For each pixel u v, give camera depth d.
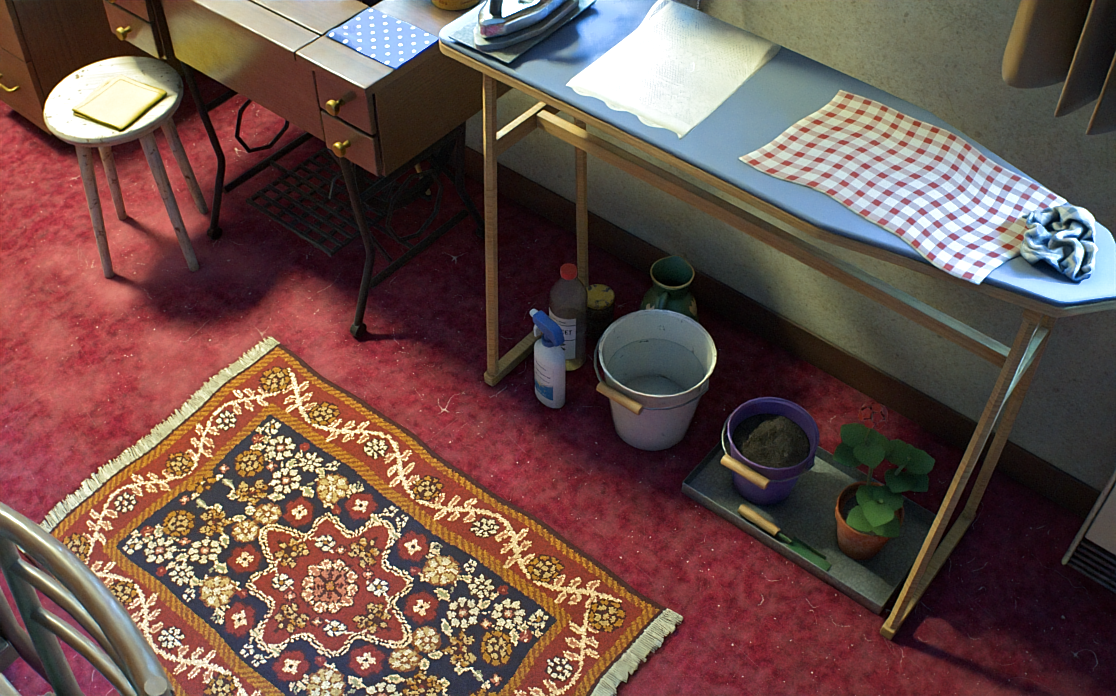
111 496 2.367
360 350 2.653
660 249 2.743
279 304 2.750
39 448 2.460
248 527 2.326
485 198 2.228
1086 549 2.060
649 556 2.292
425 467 2.423
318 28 2.160
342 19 2.179
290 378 2.584
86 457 2.446
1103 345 2.071
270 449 2.455
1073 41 1.568
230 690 2.085
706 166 1.749
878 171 1.741
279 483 2.399
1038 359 1.890
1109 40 1.508
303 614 2.195
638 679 2.115
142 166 3.097
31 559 2.260
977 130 1.990
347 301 2.756
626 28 1.996
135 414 2.526
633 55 1.938
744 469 2.255
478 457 2.453
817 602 2.220
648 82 1.887
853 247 1.666
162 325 2.704
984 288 1.606
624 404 2.302
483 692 2.091
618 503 2.376
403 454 2.446
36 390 2.570
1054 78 1.607
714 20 2.015
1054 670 2.110
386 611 2.202
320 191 2.816
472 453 2.460
